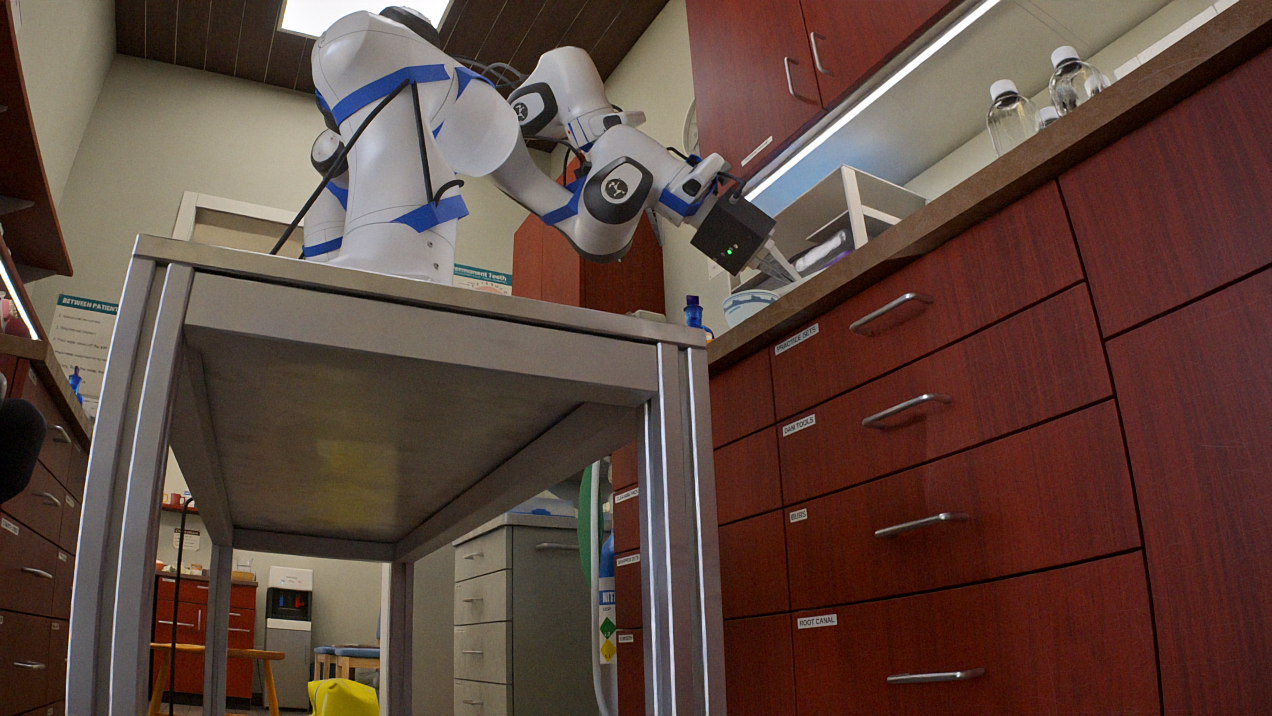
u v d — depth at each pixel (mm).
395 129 711
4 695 858
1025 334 681
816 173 1592
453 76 775
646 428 549
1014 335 692
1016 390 681
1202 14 919
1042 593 614
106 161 2643
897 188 1463
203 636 4555
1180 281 544
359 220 688
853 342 893
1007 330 701
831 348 926
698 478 524
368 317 462
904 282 834
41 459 1072
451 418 704
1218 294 511
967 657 669
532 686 1944
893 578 774
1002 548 662
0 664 850
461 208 746
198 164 2845
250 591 4828
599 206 1108
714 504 522
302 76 3102
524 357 500
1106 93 593
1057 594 600
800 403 960
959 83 1316
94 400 2359
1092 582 572
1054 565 610
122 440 373
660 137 2723
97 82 2627
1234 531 470
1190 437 518
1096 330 612
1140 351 570
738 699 957
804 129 1455
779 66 1540
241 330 422
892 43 1244
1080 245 638
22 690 957
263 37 2854
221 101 2982
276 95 3124
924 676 671
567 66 1233
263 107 3074
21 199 1681
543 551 2101
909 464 785
